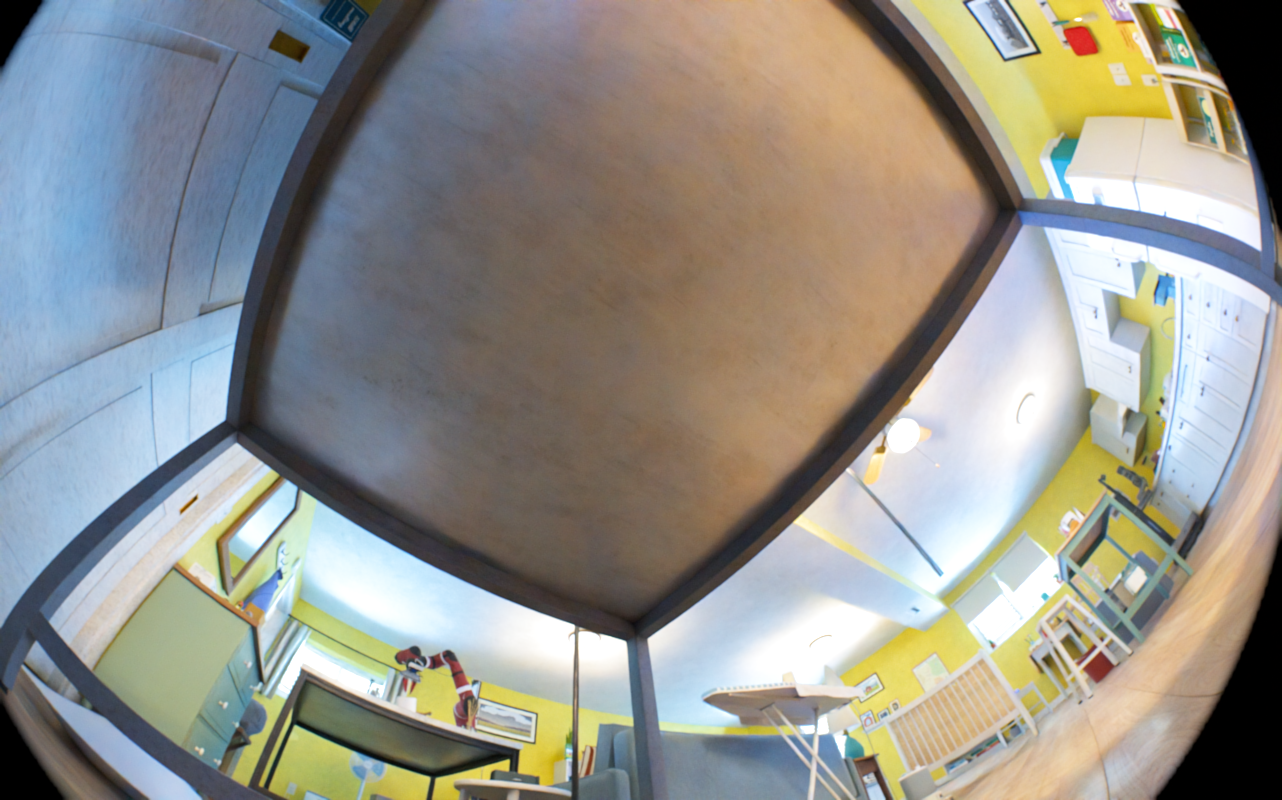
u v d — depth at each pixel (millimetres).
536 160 544
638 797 923
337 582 3004
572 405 715
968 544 3364
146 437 650
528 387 697
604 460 765
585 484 787
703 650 3589
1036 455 2898
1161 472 1322
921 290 648
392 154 519
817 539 2636
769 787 1134
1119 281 1266
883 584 3044
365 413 703
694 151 547
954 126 501
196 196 500
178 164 407
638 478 787
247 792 192
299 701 1368
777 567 2730
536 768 3086
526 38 458
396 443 733
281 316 610
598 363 685
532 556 869
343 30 533
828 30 448
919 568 3394
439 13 423
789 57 476
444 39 446
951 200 570
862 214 588
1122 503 1793
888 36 431
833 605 3456
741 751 1285
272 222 497
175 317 604
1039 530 3034
